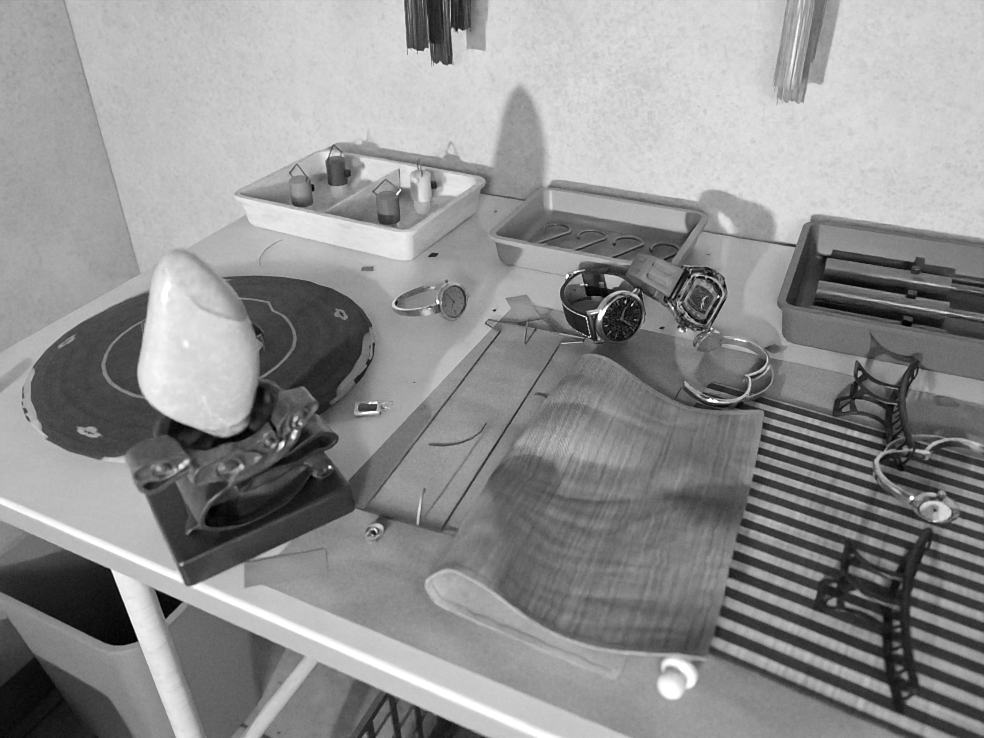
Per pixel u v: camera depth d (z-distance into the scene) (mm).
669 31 735
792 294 658
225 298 405
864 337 602
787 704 381
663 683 376
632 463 513
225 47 961
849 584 406
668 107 769
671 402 563
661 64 752
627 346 635
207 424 429
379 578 448
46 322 1119
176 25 977
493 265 752
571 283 677
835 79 696
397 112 902
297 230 799
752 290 704
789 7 560
